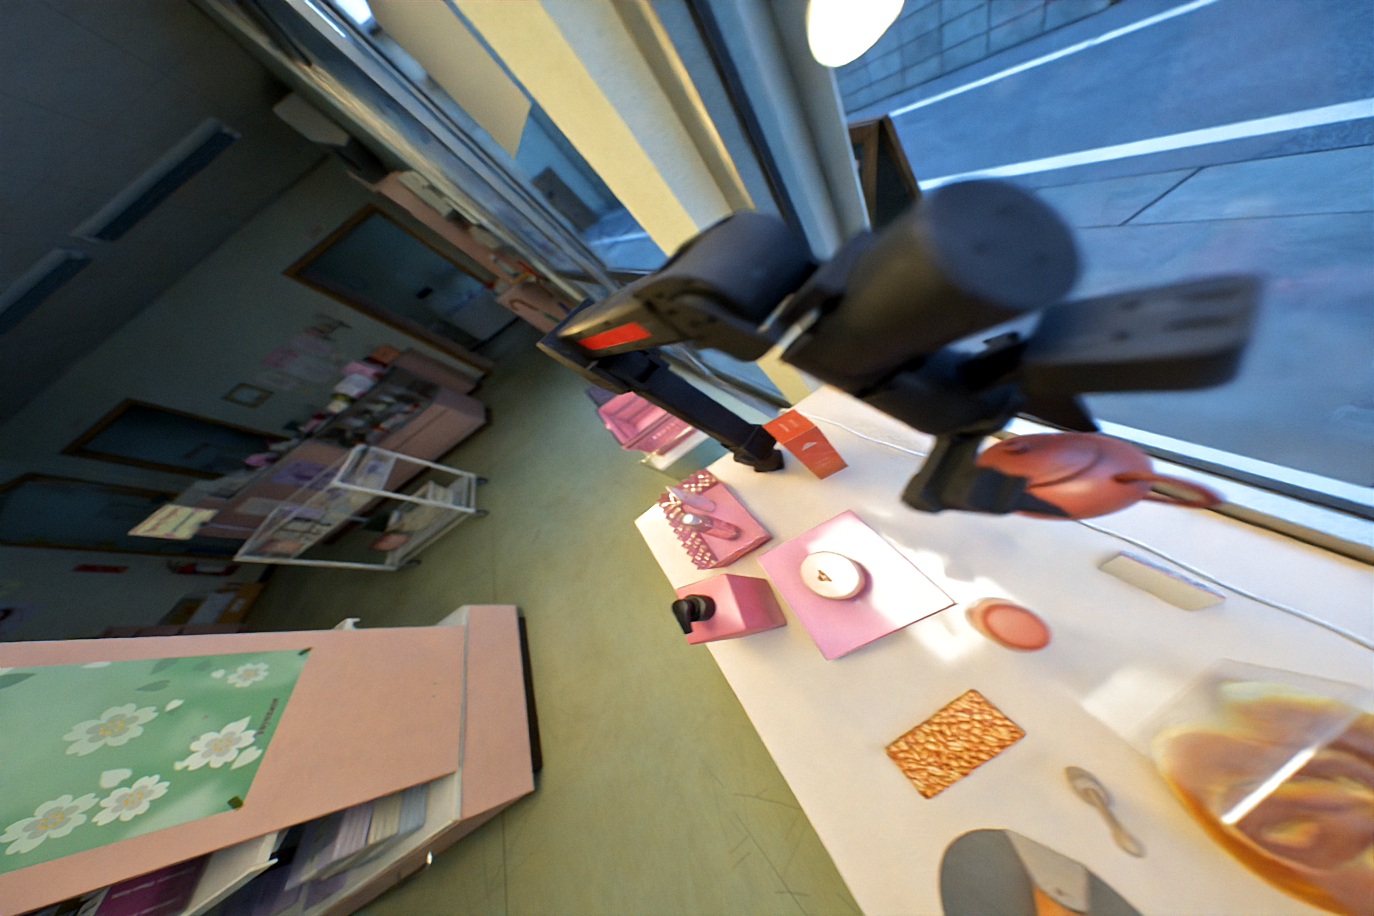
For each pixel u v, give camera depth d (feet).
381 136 4.942
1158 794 0.819
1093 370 0.367
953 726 1.015
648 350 1.277
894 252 0.343
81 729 1.966
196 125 6.164
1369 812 0.633
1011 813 0.900
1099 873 0.794
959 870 0.882
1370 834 0.616
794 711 1.253
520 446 8.624
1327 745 0.682
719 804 2.535
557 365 11.405
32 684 1.992
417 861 2.915
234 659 2.582
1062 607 1.088
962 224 0.321
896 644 1.230
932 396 0.548
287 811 2.156
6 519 11.706
